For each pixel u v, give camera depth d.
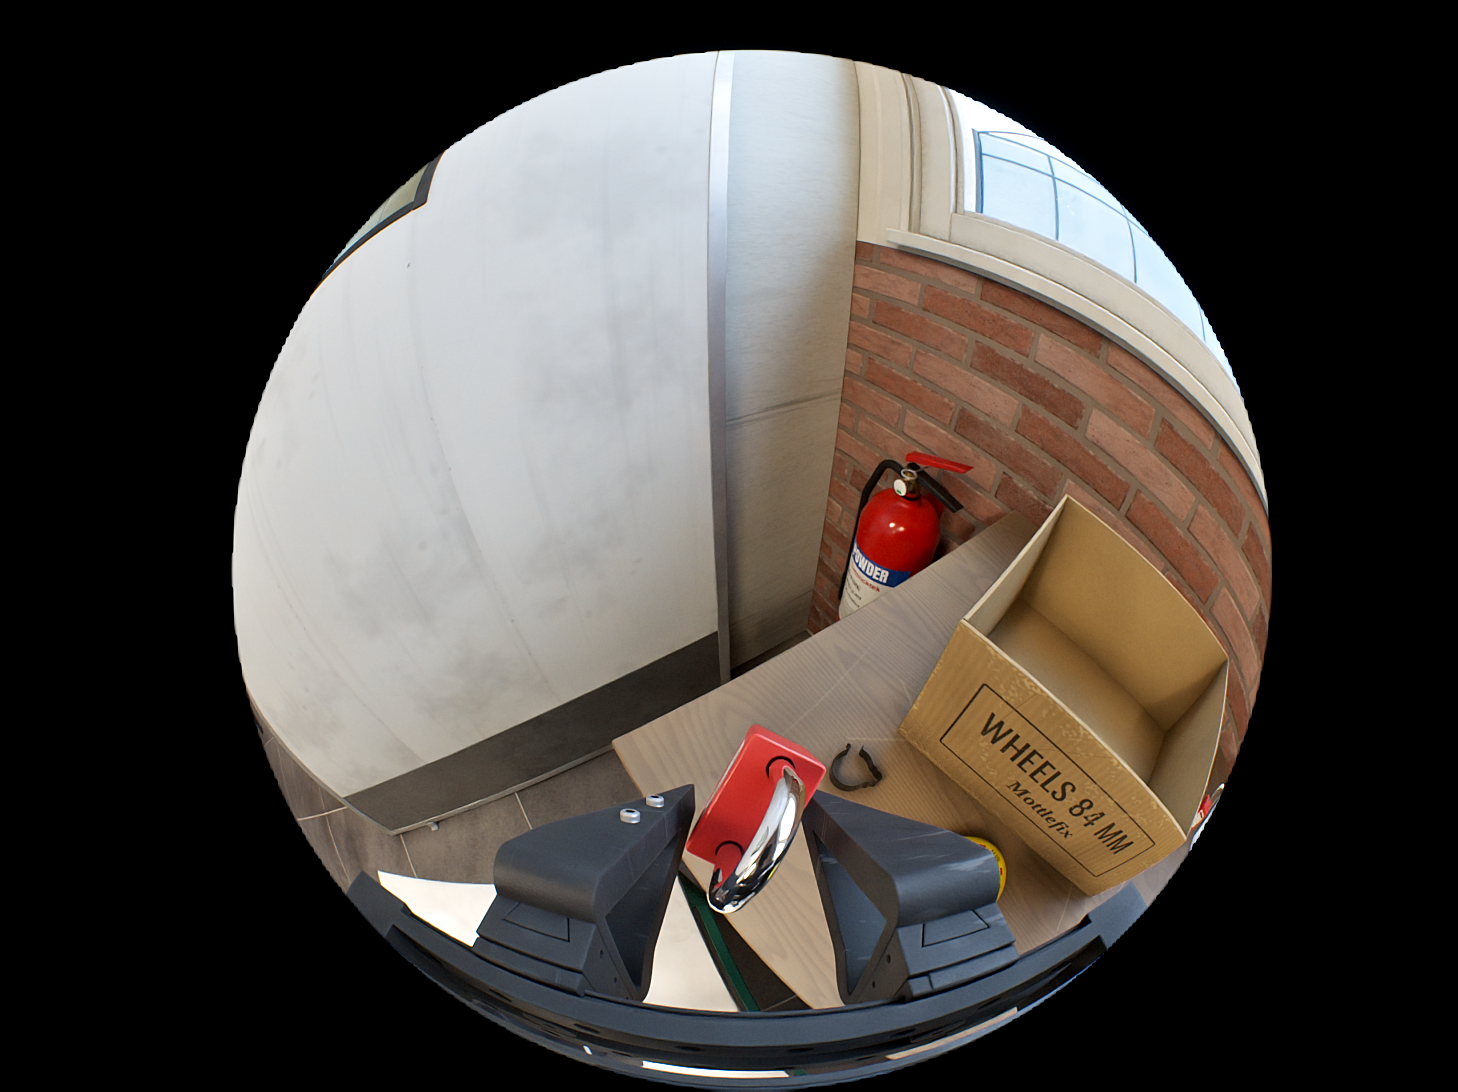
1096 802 0.205
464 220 0.288
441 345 0.387
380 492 0.437
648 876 0.094
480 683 0.741
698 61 0.202
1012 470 0.641
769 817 0.067
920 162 0.458
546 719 0.912
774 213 0.559
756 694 0.399
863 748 0.362
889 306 0.696
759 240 0.586
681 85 0.258
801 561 1.206
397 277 0.278
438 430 0.453
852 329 0.799
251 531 0.248
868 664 0.421
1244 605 0.263
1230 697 0.288
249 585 0.267
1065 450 0.536
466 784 0.877
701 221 0.469
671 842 0.106
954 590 0.487
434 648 0.632
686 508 0.793
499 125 0.172
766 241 0.593
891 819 0.088
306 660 0.434
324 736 0.514
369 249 0.203
